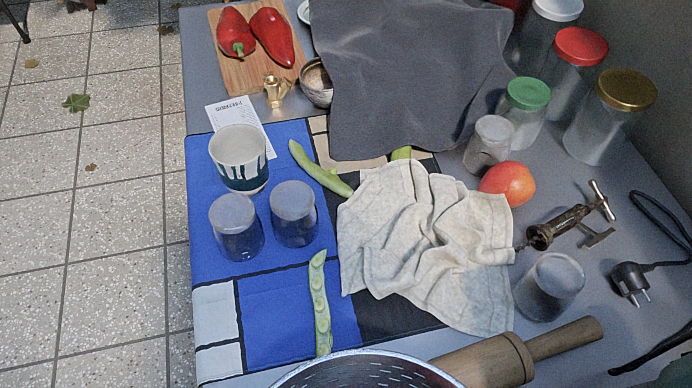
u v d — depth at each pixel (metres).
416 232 0.712
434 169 0.790
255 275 0.673
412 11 0.940
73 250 1.545
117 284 1.479
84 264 1.516
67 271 1.501
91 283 1.479
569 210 0.706
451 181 0.747
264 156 0.692
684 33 0.716
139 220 1.615
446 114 0.851
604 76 0.729
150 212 1.634
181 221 1.615
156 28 2.219
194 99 0.877
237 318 0.637
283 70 0.903
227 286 0.662
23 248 1.545
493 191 0.709
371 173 0.778
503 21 0.895
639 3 0.786
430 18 0.919
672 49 0.741
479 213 0.739
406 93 0.857
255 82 0.883
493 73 0.840
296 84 0.902
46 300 1.445
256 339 0.621
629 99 0.701
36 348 1.361
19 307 1.430
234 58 0.921
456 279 0.673
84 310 1.429
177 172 1.735
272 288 0.662
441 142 0.814
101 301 1.446
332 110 0.807
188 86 0.896
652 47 0.777
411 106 0.848
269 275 0.674
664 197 0.768
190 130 0.832
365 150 0.801
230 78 0.888
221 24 0.903
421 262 0.642
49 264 1.515
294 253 0.695
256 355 0.609
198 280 0.667
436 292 0.648
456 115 0.851
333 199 0.751
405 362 0.500
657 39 0.764
